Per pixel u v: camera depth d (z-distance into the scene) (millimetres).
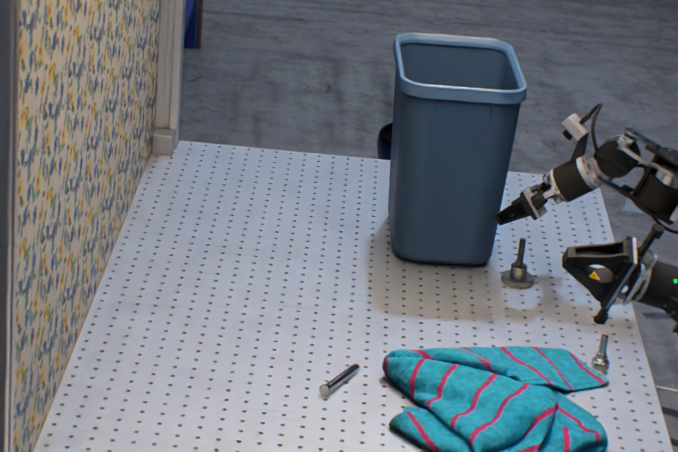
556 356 2399
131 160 2754
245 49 6256
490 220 2648
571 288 2643
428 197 2621
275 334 2416
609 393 2339
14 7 1529
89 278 2410
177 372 2291
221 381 2278
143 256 2619
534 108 5915
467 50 2790
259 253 2665
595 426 2226
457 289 2604
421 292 2585
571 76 6281
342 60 6232
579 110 5935
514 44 6593
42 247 2006
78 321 2345
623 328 2529
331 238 2741
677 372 4181
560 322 2529
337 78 6038
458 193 2619
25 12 1776
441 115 2562
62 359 2237
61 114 2051
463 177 2607
